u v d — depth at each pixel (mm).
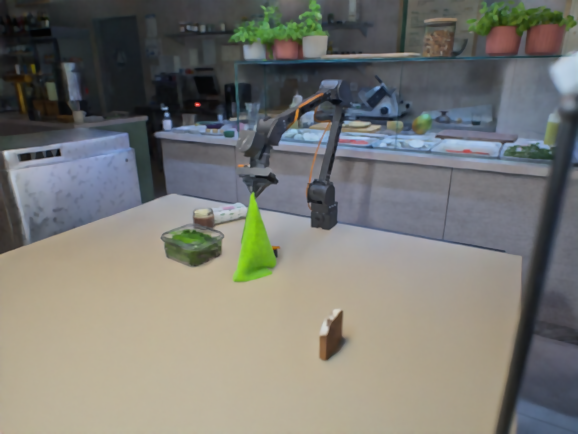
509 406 488
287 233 1616
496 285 1219
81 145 2229
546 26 1820
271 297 1163
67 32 6212
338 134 1623
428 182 2204
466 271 1304
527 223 2024
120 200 2468
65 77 3795
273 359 914
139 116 4086
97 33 6505
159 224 1720
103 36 6546
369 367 888
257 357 921
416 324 1036
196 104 5164
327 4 4556
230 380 853
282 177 2658
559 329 2103
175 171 3123
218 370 882
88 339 987
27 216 2070
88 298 1165
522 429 1603
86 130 2616
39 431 736
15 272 1318
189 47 5654
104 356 928
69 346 962
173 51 5811
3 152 1964
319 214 1627
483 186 2074
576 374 1888
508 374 480
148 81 6217
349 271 1309
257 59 2559
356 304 1126
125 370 884
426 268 1326
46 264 1371
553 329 2118
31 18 6789
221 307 1116
